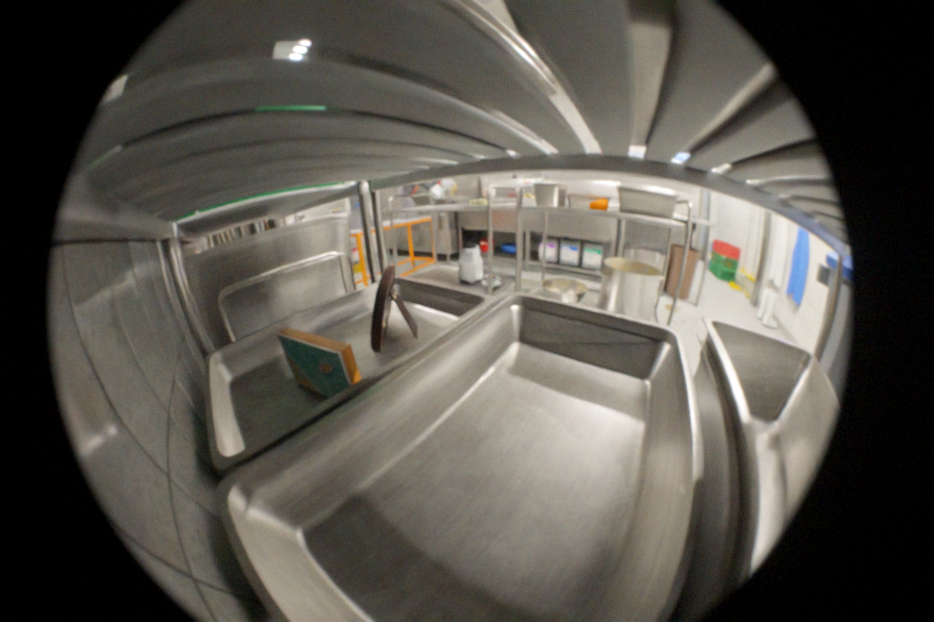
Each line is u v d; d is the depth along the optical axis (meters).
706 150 0.111
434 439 0.284
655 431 0.211
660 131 0.118
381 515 0.188
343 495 0.200
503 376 0.389
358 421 0.220
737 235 2.095
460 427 0.301
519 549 0.147
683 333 1.375
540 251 2.879
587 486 0.195
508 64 0.081
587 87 0.089
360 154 0.276
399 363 0.313
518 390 0.356
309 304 0.715
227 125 0.078
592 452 0.234
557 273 2.850
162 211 0.154
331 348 0.281
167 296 0.258
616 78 0.069
